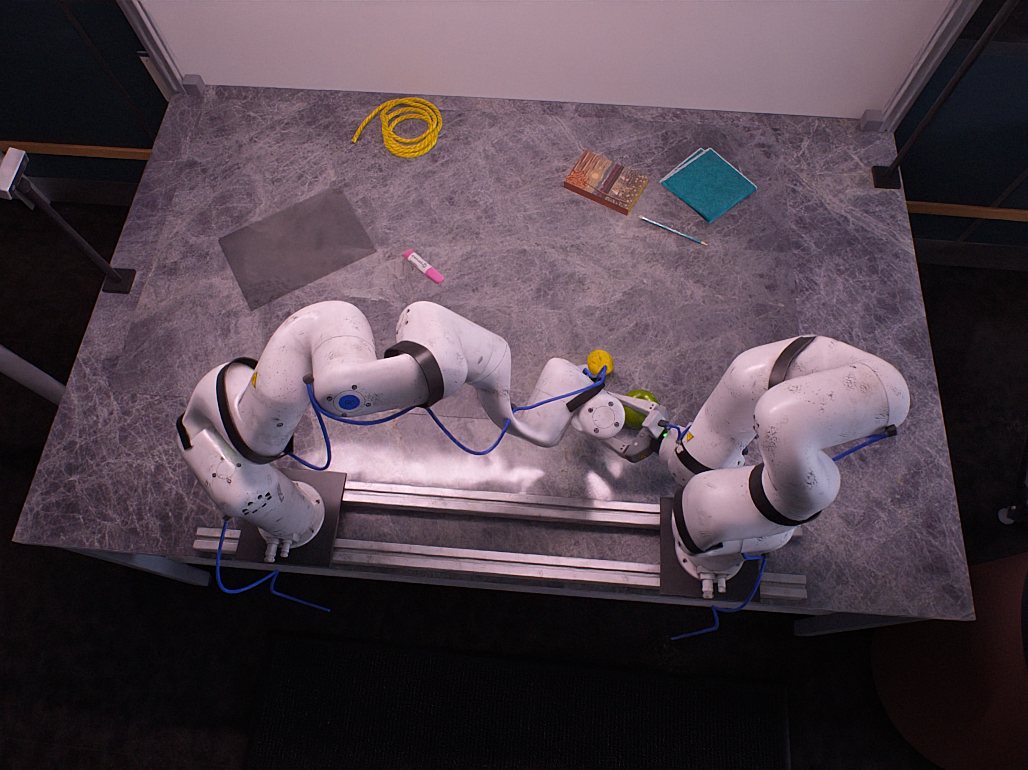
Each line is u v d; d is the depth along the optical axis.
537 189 1.655
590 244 1.592
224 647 2.025
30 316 2.469
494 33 1.591
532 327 1.510
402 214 1.631
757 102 1.714
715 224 1.610
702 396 1.442
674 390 1.448
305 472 1.342
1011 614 1.440
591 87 1.714
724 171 1.660
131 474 1.392
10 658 2.017
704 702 1.948
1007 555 2.103
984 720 1.514
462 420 1.430
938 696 1.665
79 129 2.266
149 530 1.347
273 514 1.132
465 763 1.895
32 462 2.254
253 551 1.284
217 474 1.020
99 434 1.426
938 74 1.759
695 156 1.684
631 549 1.323
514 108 1.759
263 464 1.011
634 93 1.721
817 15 1.479
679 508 0.977
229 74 1.767
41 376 1.680
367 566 1.316
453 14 1.552
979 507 2.162
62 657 2.018
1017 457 2.224
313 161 1.696
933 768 1.880
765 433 0.758
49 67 2.022
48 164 2.454
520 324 1.513
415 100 1.764
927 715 1.734
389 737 1.922
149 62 1.964
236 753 1.915
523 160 1.690
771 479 0.802
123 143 2.312
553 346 1.491
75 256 2.567
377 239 1.604
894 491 1.361
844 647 2.006
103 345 1.507
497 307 1.530
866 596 1.284
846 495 1.359
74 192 2.596
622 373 1.465
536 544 1.329
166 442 1.418
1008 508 2.105
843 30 1.507
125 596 2.085
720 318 1.513
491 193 1.652
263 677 1.986
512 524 1.345
